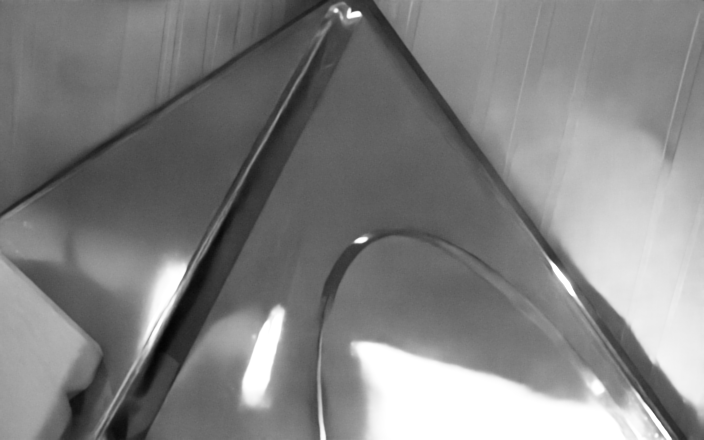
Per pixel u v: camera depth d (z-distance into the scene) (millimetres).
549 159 139
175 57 140
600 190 139
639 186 139
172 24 139
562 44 134
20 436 75
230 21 138
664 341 144
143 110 143
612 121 137
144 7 139
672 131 136
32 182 147
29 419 77
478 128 139
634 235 140
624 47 134
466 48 136
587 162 138
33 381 79
